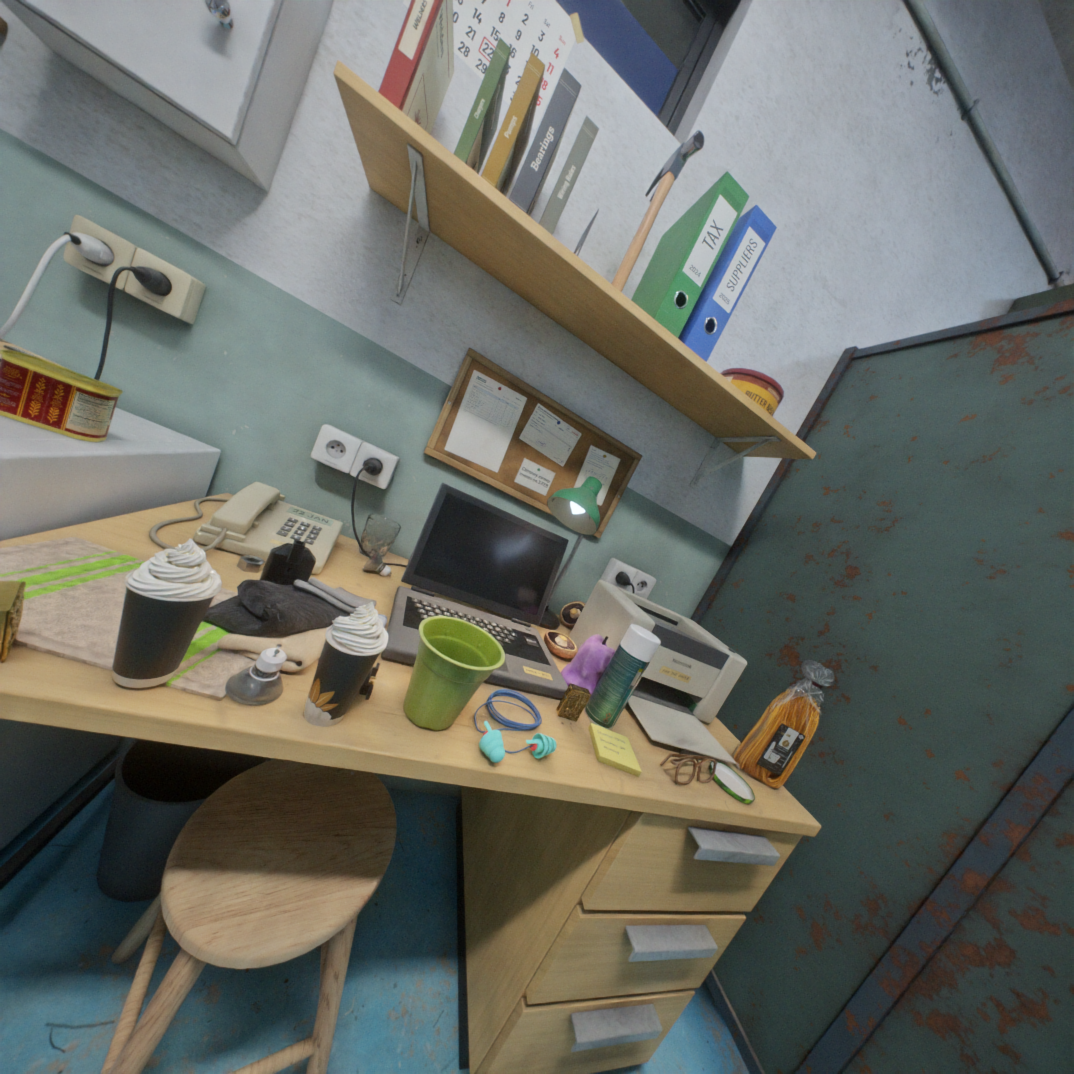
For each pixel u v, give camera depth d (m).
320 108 0.691
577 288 0.722
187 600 0.309
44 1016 0.551
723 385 0.812
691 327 0.764
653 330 0.735
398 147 0.589
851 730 0.790
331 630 0.373
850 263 1.090
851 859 0.713
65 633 0.335
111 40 0.522
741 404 0.847
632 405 1.023
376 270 0.782
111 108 0.621
